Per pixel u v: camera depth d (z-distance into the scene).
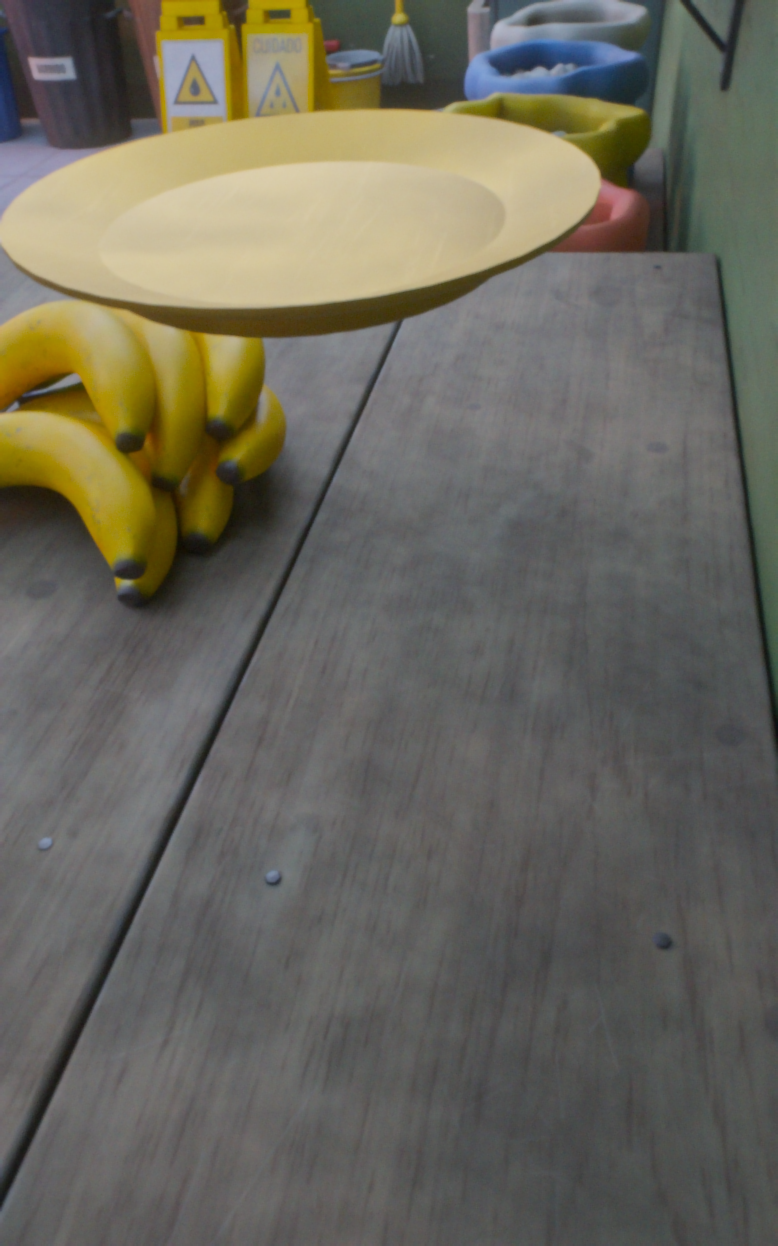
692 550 0.445
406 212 0.312
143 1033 0.287
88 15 4.053
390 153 0.355
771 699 0.384
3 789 0.362
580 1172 0.252
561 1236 0.242
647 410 0.545
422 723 0.373
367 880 0.321
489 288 0.691
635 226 0.823
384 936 0.305
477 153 0.340
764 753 0.352
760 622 0.420
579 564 0.443
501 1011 0.285
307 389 0.592
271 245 0.298
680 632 0.403
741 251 0.596
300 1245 0.244
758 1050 0.272
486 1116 0.263
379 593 0.436
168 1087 0.275
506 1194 0.249
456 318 0.657
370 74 3.977
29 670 0.412
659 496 0.480
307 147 0.364
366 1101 0.268
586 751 0.357
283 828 0.339
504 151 0.335
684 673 0.385
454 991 0.290
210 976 0.299
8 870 0.334
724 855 0.320
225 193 0.339
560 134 1.147
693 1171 0.251
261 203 0.329
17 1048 0.286
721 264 0.693
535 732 0.366
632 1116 0.261
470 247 0.285
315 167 0.355
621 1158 0.254
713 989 0.286
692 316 0.632
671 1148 0.255
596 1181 0.250
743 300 0.566
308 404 0.577
